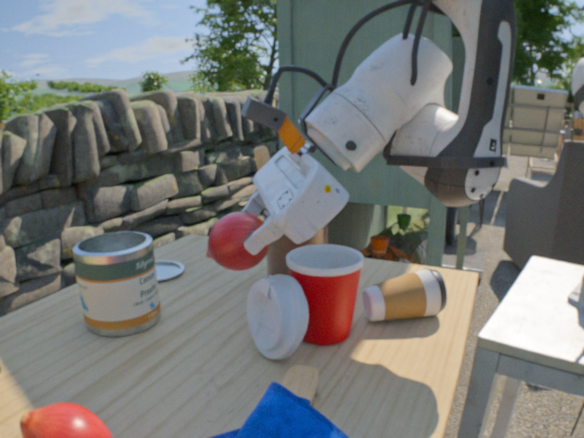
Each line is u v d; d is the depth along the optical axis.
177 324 0.588
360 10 1.175
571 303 0.597
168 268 0.790
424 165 0.492
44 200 1.281
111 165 1.541
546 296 0.633
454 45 2.189
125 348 0.524
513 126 5.152
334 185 0.441
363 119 0.470
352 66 1.233
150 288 0.568
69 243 1.345
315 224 0.439
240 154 2.257
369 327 0.574
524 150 5.610
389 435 0.373
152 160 1.710
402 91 0.466
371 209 2.338
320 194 0.433
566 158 2.031
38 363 0.478
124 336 0.553
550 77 22.192
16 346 0.511
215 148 2.081
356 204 2.087
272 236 0.479
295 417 0.350
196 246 0.919
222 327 0.581
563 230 2.177
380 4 1.145
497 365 0.525
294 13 1.263
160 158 1.748
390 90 0.465
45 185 1.274
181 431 0.382
